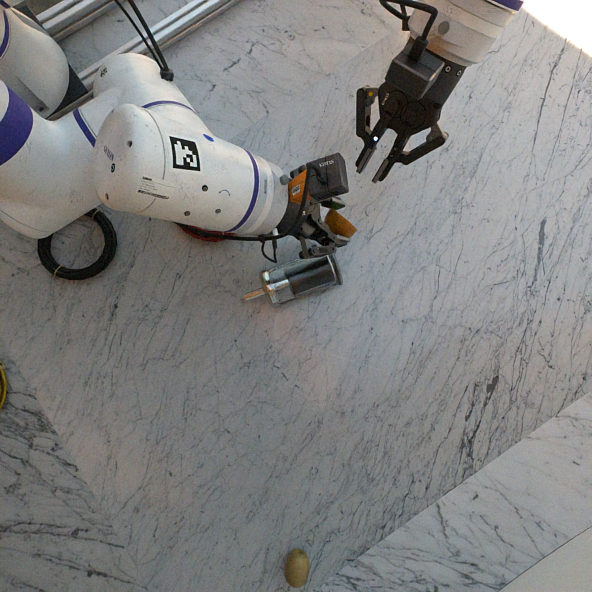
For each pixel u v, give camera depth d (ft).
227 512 2.257
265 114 2.528
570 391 2.285
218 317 2.385
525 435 2.264
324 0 2.608
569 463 2.244
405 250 2.403
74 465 2.310
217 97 2.549
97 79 1.597
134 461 2.301
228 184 1.359
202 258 2.429
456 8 1.311
